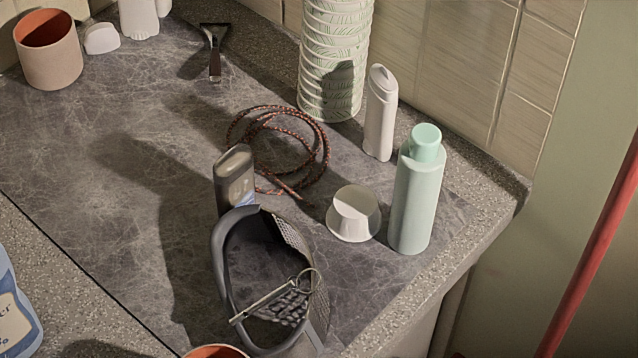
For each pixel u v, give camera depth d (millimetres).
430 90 1017
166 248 914
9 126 1026
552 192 971
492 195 968
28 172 979
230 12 1169
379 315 868
